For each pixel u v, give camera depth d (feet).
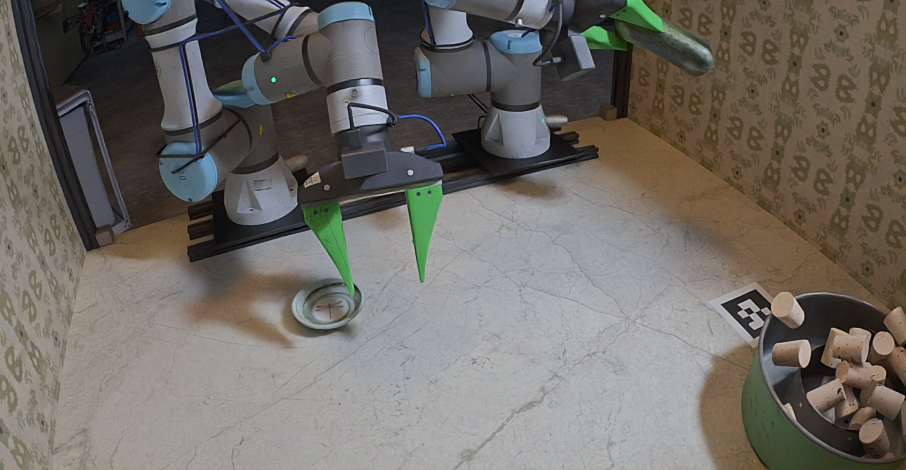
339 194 1.860
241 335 2.255
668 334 2.163
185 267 2.657
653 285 2.415
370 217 2.955
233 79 13.206
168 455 1.734
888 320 1.649
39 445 1.576
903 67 1.751
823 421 1.507
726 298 2.309
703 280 2.421
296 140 9.777
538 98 3.164
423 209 1.917
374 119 1.844
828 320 1.919
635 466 1.678
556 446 1.775
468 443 1.807
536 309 2.333
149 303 2.429
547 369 2.061
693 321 2.211
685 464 1.658
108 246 2.845
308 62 1.860
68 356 2.117
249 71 1.940
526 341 2.186
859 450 1.517
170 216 7.894
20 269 1.847
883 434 1.329
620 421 1.837
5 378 1.479
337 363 2.124
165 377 2.047
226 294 2.477
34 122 2.243
